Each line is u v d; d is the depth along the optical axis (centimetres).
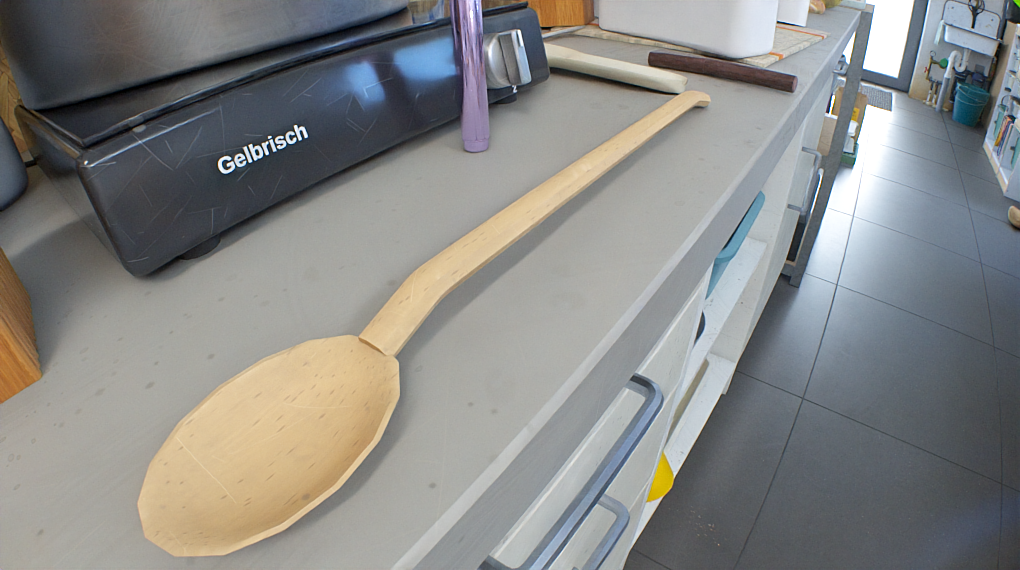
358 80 22.9
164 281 18.8
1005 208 200.2
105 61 19.7
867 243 177.2
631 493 57.1
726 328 114.8
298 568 9.8
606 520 50.8
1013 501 86.6
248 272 18.8
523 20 30.8
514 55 27.4
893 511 92.8
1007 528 81.9
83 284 19.1
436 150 27.1
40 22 17.9
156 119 16.8
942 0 294.2
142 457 12.0
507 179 23.7
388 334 13.2
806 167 112.4
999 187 219.9
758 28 40.6
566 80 37.5
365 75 23.2
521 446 12.4
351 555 10.0
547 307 16.2
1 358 13.1
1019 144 203.7
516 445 12.3
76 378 14.5
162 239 17.6
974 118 299.5
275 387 13.1
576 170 19.3
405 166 25.7
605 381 15.9
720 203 21.4
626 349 16.5
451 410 13.2
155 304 17.6
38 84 20.3
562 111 31.4
